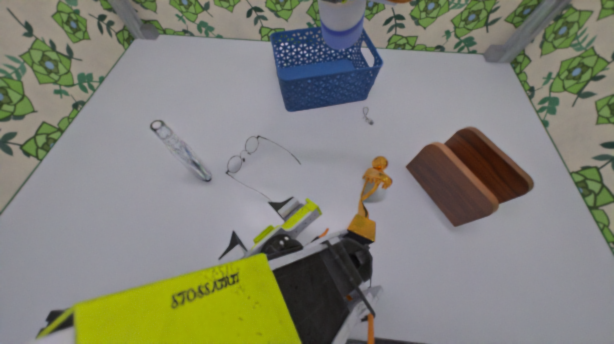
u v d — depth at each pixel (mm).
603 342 367
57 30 534
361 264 256
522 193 392
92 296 395
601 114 467
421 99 625
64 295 396
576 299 396
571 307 390
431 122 586
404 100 623
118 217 462
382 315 383
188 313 68
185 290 71
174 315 65
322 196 486
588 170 480
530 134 568
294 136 563
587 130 488
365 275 263
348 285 173
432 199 482
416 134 567
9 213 466
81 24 585
